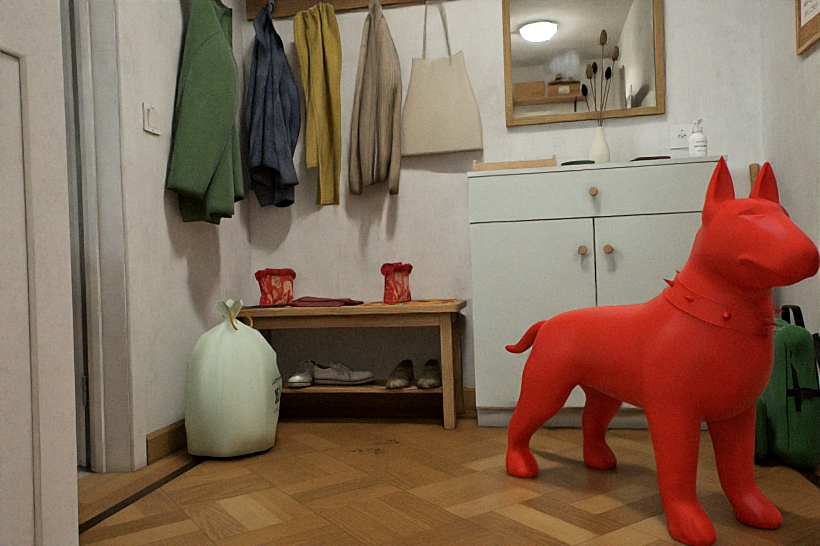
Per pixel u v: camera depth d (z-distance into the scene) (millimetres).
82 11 2012
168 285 2240
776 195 1354
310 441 2278
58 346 916
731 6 2508
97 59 2017
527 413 1773
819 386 1816
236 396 2064
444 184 2721
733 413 1387
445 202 2720
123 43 2025
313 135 2700
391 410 2732
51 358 902
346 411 2745
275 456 2108
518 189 2328
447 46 2716
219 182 2285
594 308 1690
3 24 845
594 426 1867
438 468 1918
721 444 1489
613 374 1539
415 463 1975
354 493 1729
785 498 1602
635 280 2254
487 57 2684
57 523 905
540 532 1437
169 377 2227
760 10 2477
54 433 904
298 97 2814
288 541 1438
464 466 1928
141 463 2037
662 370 1392
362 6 2764
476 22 2692
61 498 914
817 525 1439
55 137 925
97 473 2005
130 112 2044
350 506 1635
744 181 2501
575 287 2292
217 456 2081
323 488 1778
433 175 2729
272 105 2700
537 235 2316
